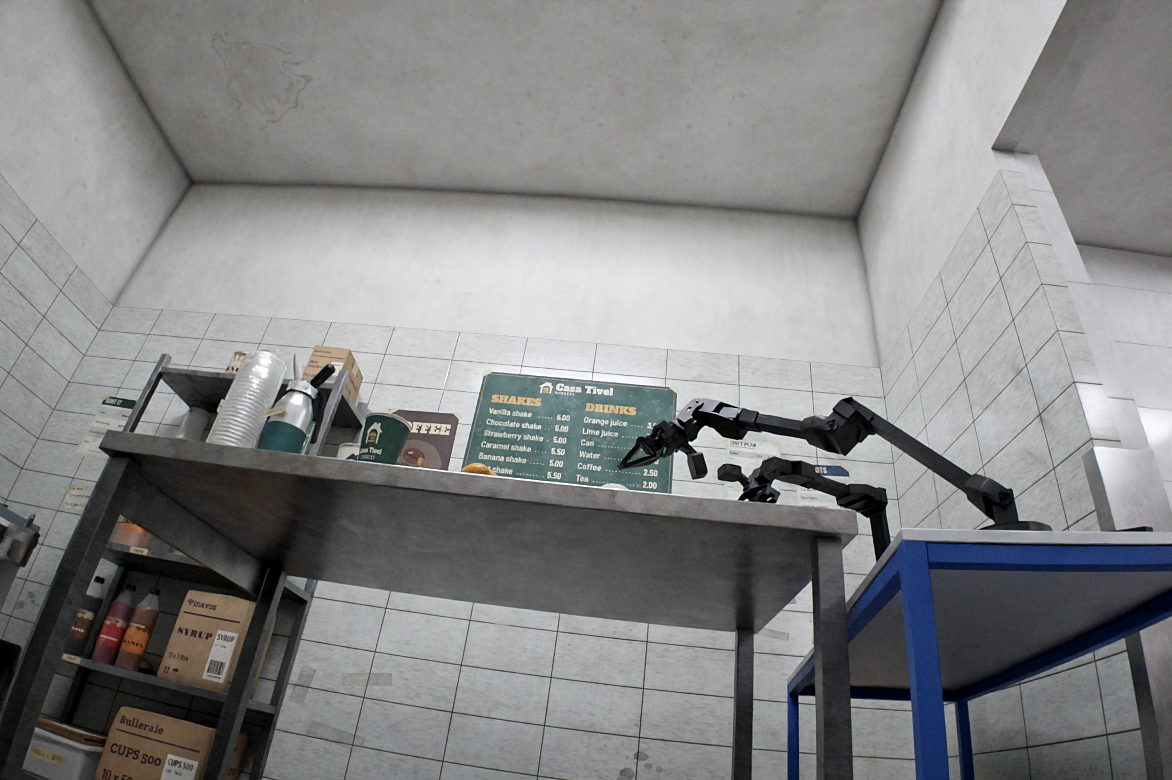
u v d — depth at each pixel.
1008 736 1.457
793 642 2.096
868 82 2.525
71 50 2.488
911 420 2.304
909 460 2.288
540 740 1.957
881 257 2.752
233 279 3.034
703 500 0.999
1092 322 1.478
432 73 2.743
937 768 0.592
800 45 2.438
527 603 1.584
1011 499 0.909
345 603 2.199
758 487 1.450
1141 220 2.846
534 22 2.498
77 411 2.648
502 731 1.973
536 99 2.803
